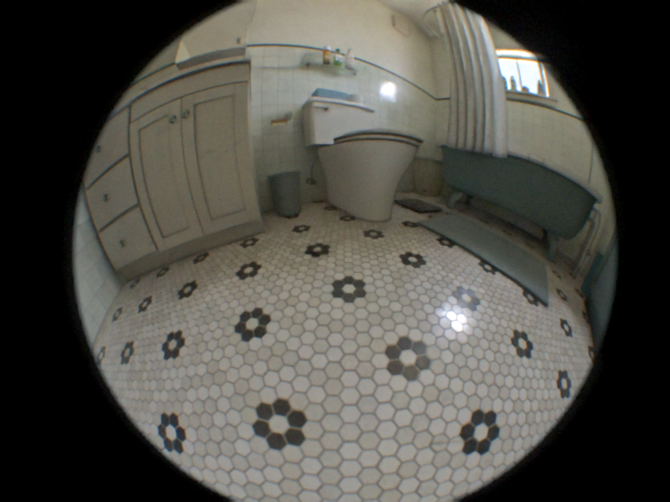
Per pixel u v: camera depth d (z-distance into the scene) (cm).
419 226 76.2
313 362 23.7
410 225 76.9
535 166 36.6
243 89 29.4
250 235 67.3
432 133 139.6
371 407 16.6
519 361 15.0
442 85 95.6
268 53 38.6
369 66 70.8
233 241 63.7
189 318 26.8
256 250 56.7
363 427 13.7
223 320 29.0
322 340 27.8
